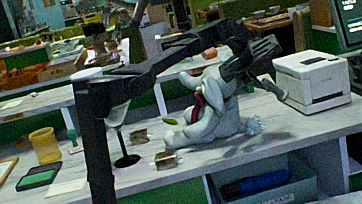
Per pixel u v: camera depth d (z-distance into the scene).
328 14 2.243
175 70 1.276
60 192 0.933
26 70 2.932
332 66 1.008
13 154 1.278
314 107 1.026
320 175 1.171
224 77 0.896
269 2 4.684
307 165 1.262
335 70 1.012
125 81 0.588
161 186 0.926
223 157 0.917
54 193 0.936
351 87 1.144
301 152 1.287
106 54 2.929
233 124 1.015
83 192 0.909
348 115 0.981
